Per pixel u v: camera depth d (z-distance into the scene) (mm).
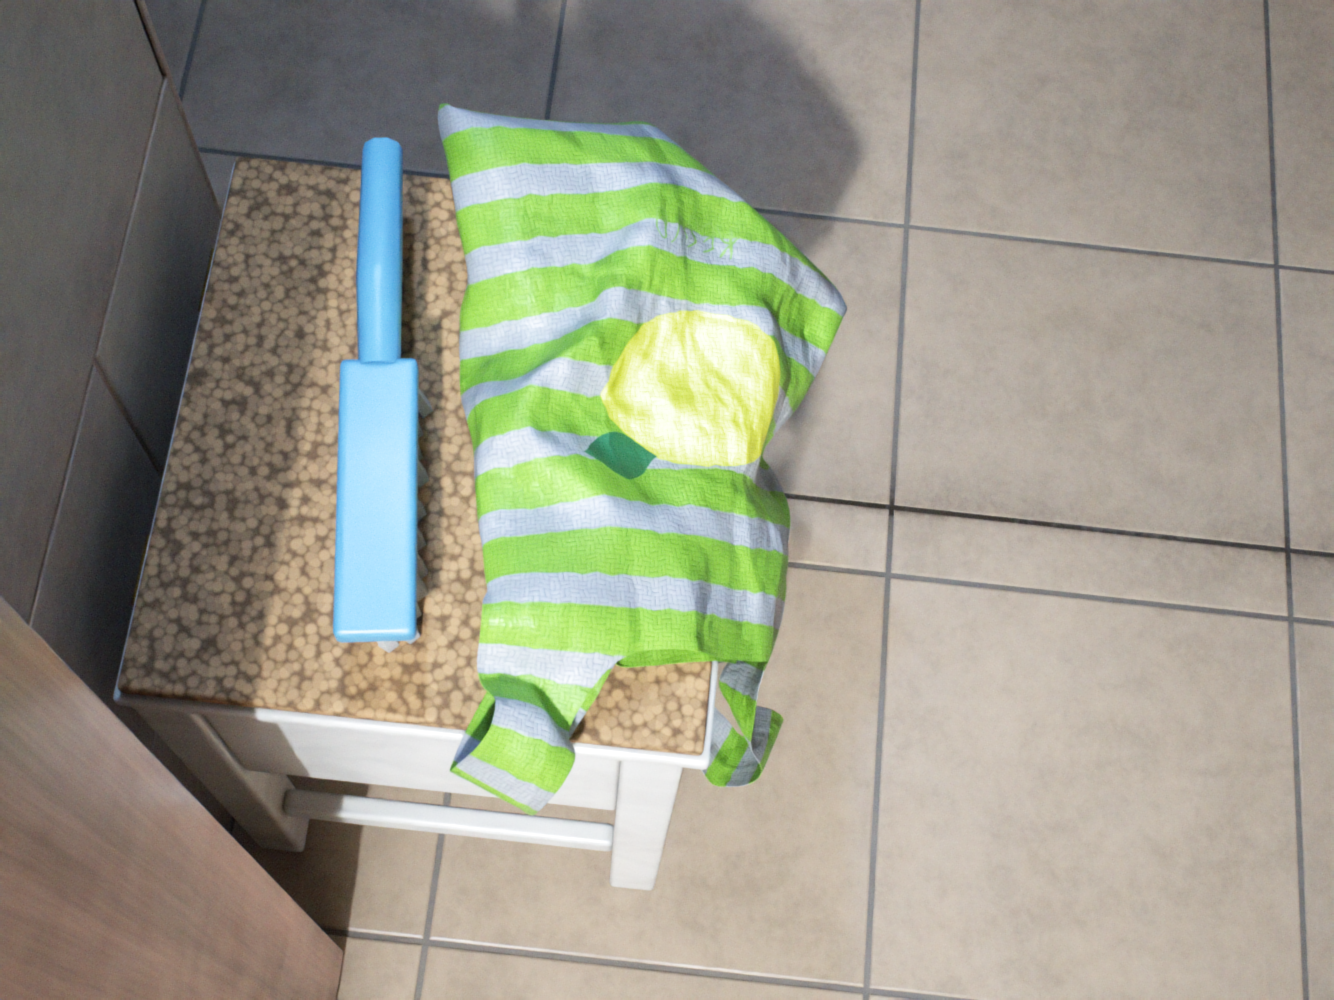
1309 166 1560
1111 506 1428
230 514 918
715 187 990
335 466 930
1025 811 1330
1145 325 1493
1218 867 1319
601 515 879
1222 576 1408
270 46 1567
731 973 1278
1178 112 1577
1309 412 1467
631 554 878
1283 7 1625
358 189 995
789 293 1010
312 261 977
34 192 776
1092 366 1476
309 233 983
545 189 940
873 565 1401
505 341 939
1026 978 1283
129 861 682
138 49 897
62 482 858
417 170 1524
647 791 984
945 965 1284
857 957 1284
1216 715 1364
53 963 601
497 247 930
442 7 1590
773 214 1521
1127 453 1447
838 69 1581
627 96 1561
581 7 1596
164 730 966
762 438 958
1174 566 1410
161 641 890
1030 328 1487
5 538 786
